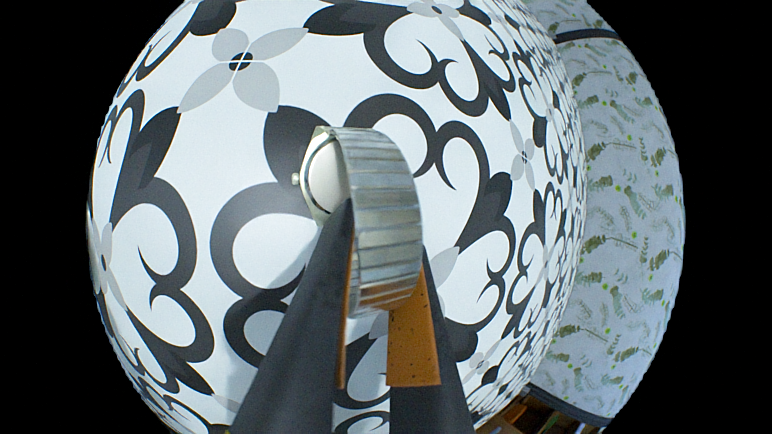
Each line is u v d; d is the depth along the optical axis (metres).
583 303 0.327
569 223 0.252
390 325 0.063
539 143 0.165
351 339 0.095
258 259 0.072
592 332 0.270
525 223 0.158
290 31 0.059
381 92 0.086
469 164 0.116
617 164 0.243
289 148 0.073
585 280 0.338
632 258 0.199
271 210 0.073
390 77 0.086
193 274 0.058
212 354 0.061
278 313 0.078
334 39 0.070
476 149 0.117
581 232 0.339
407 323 0.058
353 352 0.097
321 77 0.072
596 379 0.178
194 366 0.054
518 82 0.143
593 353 0.237
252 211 0.069
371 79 0.083
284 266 0.078
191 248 0.057
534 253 0.178
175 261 0.053
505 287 0.156
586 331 0.290
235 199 0.065
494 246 0.137
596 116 0.274
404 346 0.053
